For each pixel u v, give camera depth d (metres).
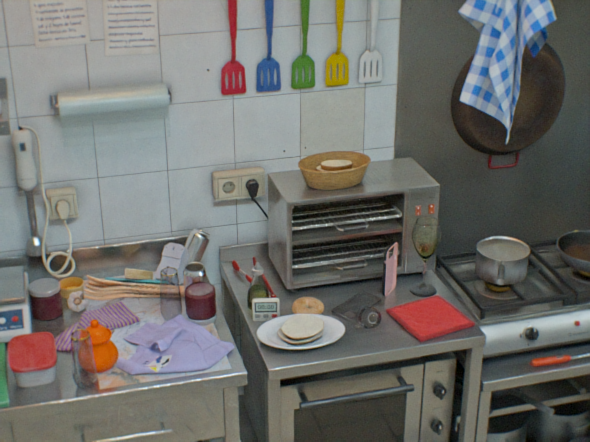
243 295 2.908
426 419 2.893
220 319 2.788
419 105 3.088
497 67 2.342
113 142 2.875
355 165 2.934
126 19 2.732
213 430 2.616
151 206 2.994
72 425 2.490
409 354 2.667
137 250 3.030
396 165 3.011
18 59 2.701
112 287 2.896
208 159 2.979
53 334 2.717
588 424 3.334
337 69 2.967
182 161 2.959
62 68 2.744
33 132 2.753
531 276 3.110
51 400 2.444
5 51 2.682
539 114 3.160
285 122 2.995
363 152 3.111
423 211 2.904
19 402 2.436
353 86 3.005
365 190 2.844
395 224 2.939
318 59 2.937
